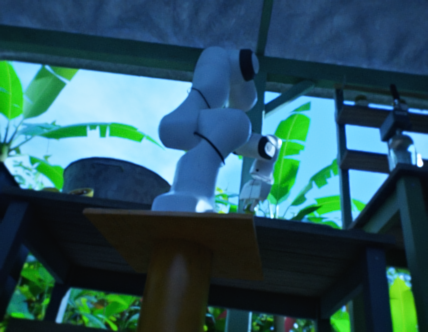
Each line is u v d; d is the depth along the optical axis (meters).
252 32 2.422
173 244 0.849
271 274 1.354
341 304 1.284
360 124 1.967
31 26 2.521
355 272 1.161
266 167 1.628
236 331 1.516
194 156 0.986
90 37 2.361
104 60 2.345
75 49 2.304
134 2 2.321
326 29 2.328
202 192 0.929
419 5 2.156
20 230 1.066
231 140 1.030
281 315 1.478
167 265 0.826
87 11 2.401
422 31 2.255
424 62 2.401
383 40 2.312
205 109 1.079
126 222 0.819
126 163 1.279
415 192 1.172
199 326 0.793
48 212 1.149
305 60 2.490
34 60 2.555
